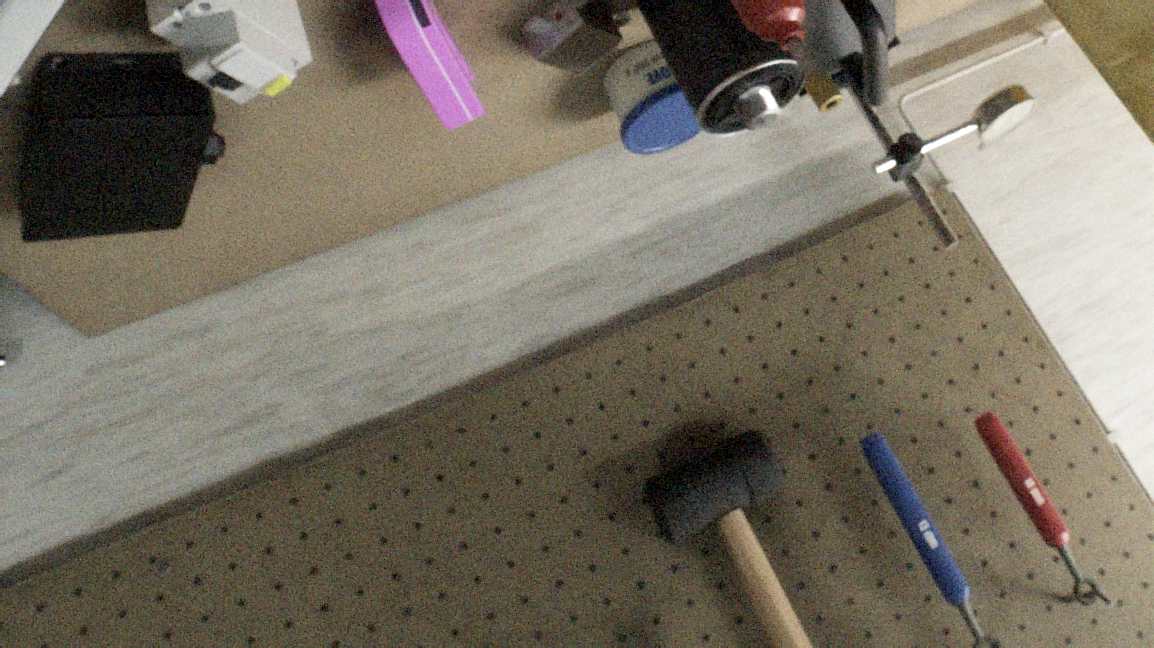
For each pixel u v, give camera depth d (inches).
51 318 28.25
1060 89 39.00
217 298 29.56
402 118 27.20
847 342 30.78
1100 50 30.41
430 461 26.88
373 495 26.08
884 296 31.87
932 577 25.55
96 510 25.38
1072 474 29.10
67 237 21.60
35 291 24.64
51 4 9.93
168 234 25.77
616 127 33.56
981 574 27.06
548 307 31.14
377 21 23.70
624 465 27.65
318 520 25.44
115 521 25.31
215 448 26.94
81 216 21.31
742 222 33.86
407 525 25.76
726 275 32.64
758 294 31.35
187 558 24.28
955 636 25.97
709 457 26.48
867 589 26.47
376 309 30.22
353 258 31.08
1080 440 29.77
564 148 32.93
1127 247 35.20
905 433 29.29
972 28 40.22
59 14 18.57
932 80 38.44
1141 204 36.35
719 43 24.94
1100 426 30.11
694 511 25.32
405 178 29.58
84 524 25.11
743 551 25.26
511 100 29.21
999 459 27.51
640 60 29.91
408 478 26.51
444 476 26.70
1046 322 33.10
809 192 34.89
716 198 34.26
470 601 24.88
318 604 24.20
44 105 18.83
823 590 26.31
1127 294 34.08
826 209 34.58
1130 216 35.98
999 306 32.16
